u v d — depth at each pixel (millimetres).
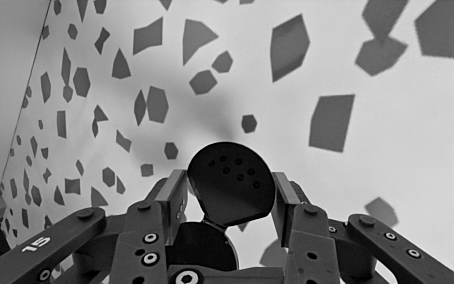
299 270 54
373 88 135
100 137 268
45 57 301
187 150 208
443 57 118
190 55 192
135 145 241
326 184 155
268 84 164
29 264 60
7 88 319
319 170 155
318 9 142
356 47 136
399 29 125
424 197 130
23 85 330
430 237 131
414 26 122
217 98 186
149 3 206
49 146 329
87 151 285
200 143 200
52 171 335
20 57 301
